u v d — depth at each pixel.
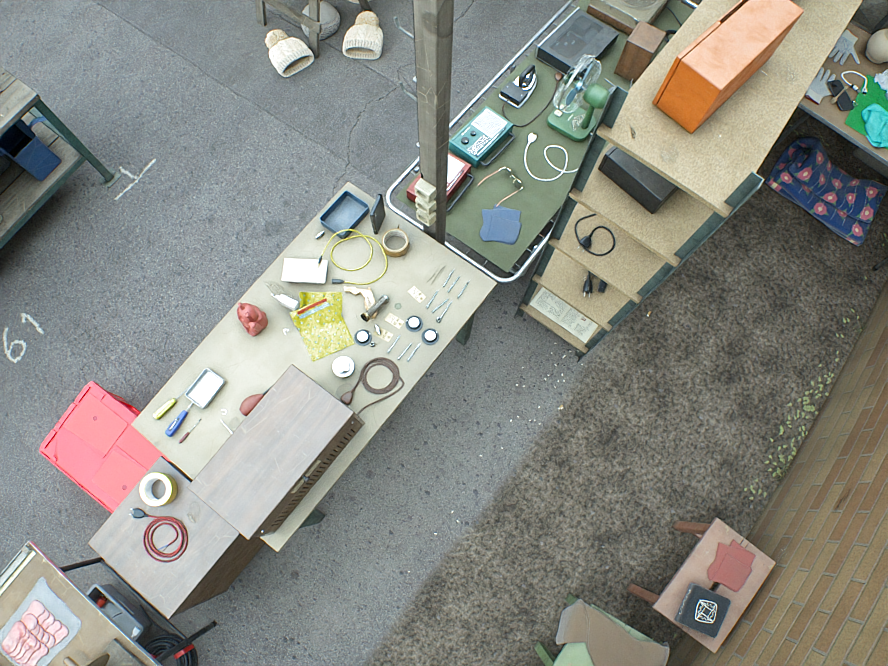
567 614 2.152
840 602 1.736
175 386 2.015
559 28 2.771
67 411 2.464
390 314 2.093
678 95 1.303
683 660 2.318
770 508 2.571
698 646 2.296
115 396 2.631
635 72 2.716
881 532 1.783
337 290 2.117
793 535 2.248
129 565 1.969
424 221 2.105
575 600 2.379
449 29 1.258
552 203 2.594
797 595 1.958
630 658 2.044
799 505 2.361
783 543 2.275
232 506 1.629
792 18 1.262
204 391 2.004
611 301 2.322
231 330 2.073
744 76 1.316
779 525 2.400
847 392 2.612
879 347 2.591
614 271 1.974
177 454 1.949
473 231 2.553
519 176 2.630
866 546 1.804
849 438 2.342
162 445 1.957
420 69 1.378
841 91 2.307
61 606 1.806
